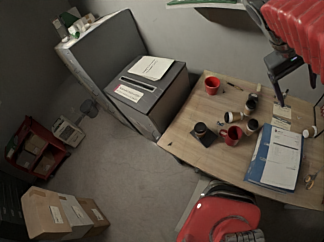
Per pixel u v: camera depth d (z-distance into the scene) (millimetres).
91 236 743
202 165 581
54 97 1742
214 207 369
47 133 1563
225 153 578
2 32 800
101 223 849
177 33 941
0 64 907
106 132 1874
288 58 168
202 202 406
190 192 1034
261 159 422
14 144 990
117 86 954
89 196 1224
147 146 1542
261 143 470
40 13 1167
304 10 54
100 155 1627
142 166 1381
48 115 1706
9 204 565
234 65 824
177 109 1009
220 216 330
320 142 305
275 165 366
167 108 880
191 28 832
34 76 1398
